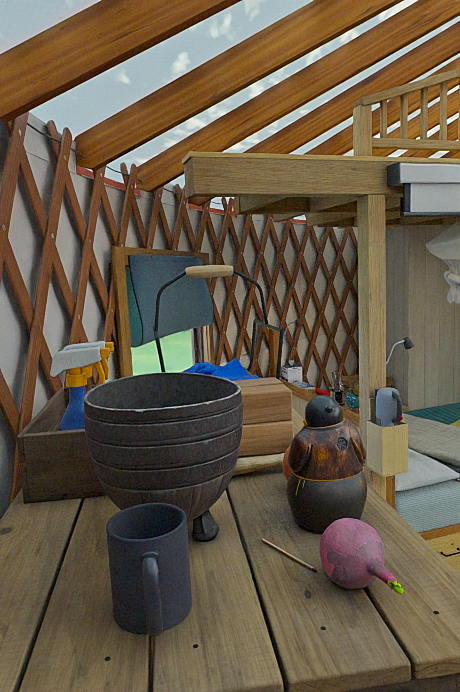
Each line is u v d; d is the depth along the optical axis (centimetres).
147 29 117.7
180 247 286.5
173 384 76.1
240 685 43.0
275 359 372.6
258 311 378.8
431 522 273.3
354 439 67.6
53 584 59.7
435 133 364.1
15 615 53.3
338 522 55.7
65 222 174.2
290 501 68.6
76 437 79.6
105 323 198.0
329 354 466.8
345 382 436.5
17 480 126.5
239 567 60.1
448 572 57.3
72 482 80.5
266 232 381.9
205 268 131.5
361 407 242.7
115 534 53.3
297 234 425.6
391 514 71.3
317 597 54.0
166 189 262.9
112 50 118.6
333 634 48.4
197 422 57.7
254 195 210.9
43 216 151.6
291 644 47.4
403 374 429.4
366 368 235.6
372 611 51.4
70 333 175.6
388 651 46.0
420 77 267.6
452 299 293.1
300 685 43.3
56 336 164.4
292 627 49.7
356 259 483.8
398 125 324.8
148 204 250.8
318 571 58.6
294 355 427.2
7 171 128.4
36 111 151.8
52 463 79.7
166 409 56.4
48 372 151.2
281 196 217.3
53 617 52.8
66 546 67.9
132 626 49.6
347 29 164.4
